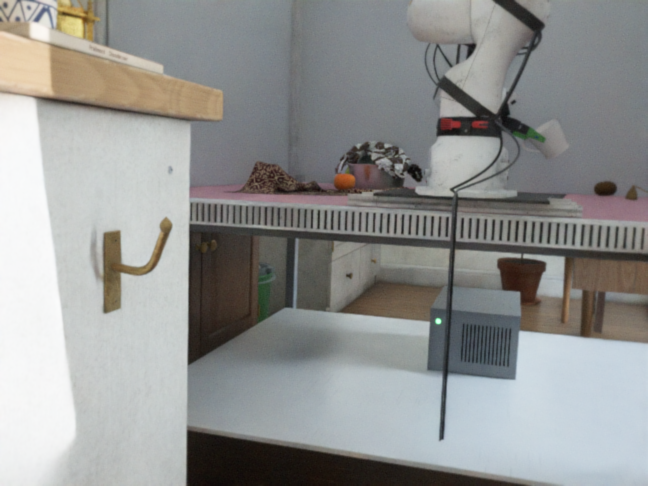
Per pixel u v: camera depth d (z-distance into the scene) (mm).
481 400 1575
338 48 2387
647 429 1432
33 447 472
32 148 451
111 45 1312
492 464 1237
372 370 1776
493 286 4206
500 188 1211
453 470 1220
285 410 1469
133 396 594
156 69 566
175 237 648
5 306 436
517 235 1076
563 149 1891
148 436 624
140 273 537
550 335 2220
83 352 520
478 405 1542
